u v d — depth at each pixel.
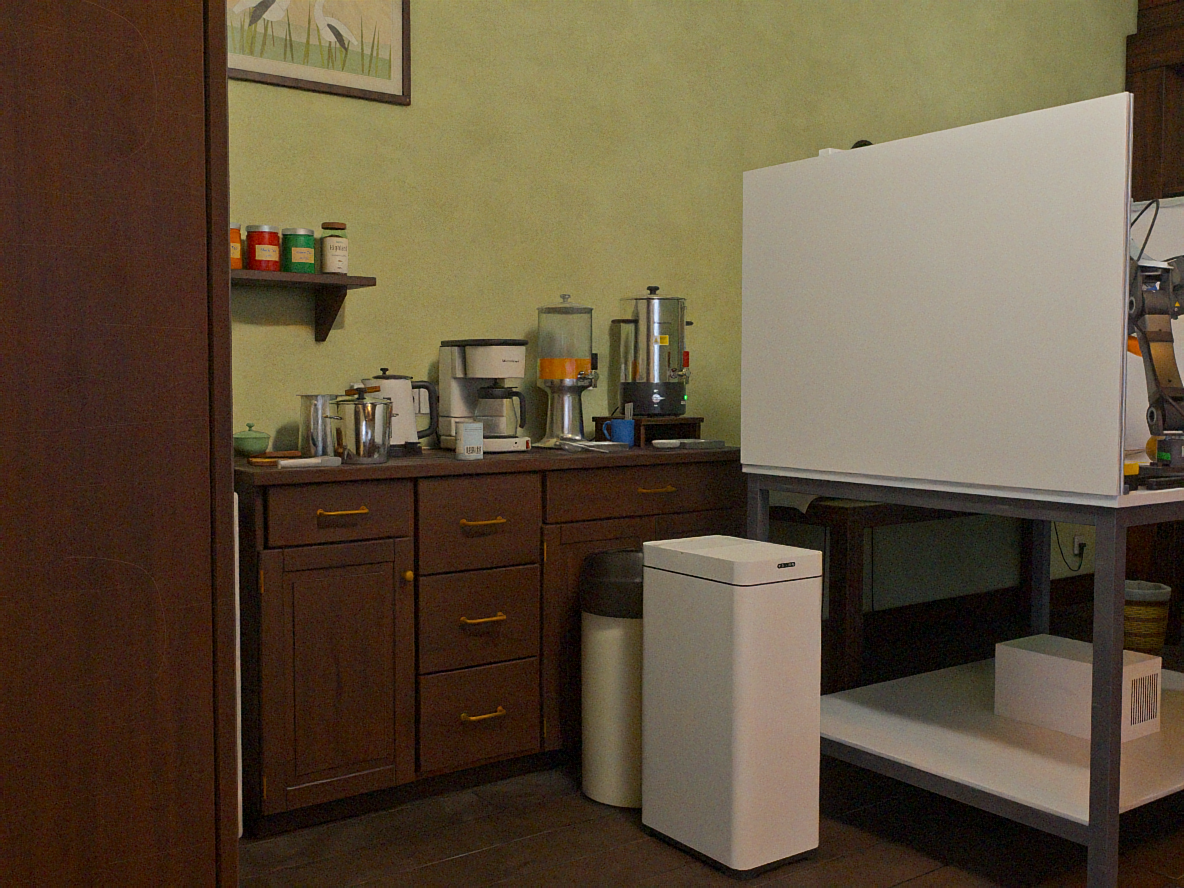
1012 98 5.248
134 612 0.988
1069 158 2.260
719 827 2.588
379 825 2.863
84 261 0.952
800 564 2.602
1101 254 2.212
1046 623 3.780
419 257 3.515
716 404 4.258
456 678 3.015
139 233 0.977
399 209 3.468
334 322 3.361
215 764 1.040
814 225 2.806
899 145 2.592
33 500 0.937
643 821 2.815
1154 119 5.679
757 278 2.971
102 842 0.980
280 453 2.916
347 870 2.599
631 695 2.952
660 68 4.036
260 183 3.215
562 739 3.225
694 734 2.649
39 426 0.938
